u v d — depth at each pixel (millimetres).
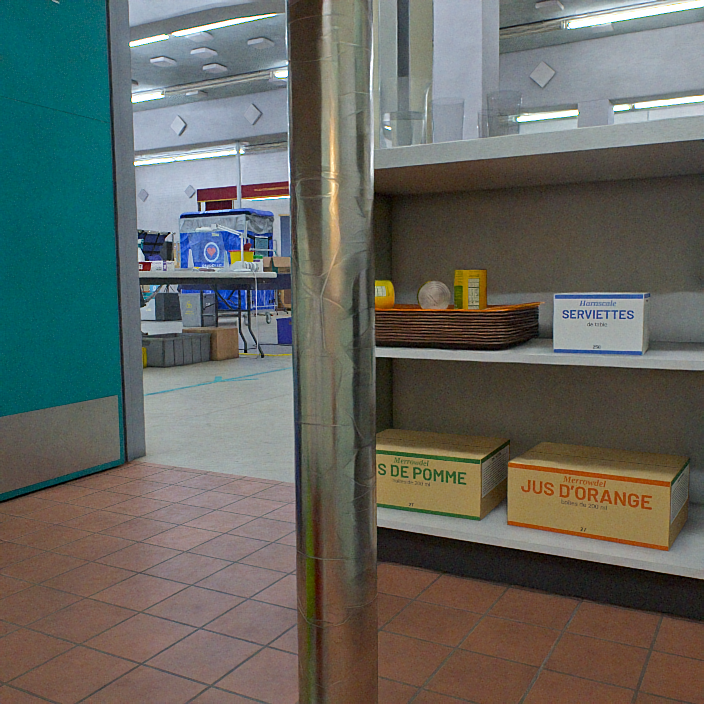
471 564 1666
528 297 1947
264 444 3060
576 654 1318
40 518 2120
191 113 14868
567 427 1929
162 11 8024
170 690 1216
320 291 324
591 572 1540
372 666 349
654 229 1787
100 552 1846
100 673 1271
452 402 2075
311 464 334
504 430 2010
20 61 2276
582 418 1908
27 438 2345
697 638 1372
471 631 1409
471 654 1322
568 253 1888
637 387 1838
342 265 323
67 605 1542
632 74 10948
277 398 4274
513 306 1672
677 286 1774
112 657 1325
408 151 1548
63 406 2466
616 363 1440
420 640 1376
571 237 1881
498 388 2008
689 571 1397
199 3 7781
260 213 11587
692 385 1778
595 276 1862
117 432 2686
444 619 1460
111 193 2622
